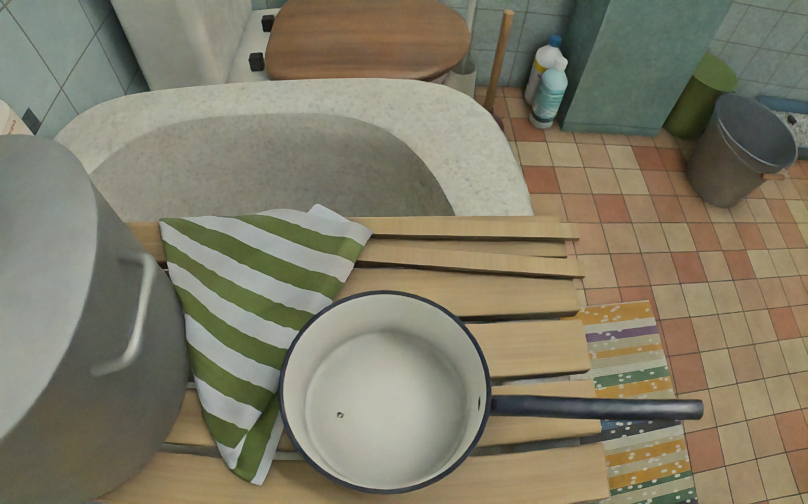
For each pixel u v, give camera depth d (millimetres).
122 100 588
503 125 1360
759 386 1000
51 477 240
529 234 461
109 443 275
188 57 759
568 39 1294
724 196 1240
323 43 896
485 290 441
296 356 322
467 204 514
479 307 431
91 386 242
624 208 1272
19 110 517
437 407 379
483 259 444
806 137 1459
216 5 779
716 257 1201
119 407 274
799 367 1026
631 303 1111
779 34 1252
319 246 439
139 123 565
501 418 378
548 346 413
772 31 1245
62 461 239
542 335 419
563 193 1287
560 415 299
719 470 893
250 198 703
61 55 596
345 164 645
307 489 341
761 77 1421
